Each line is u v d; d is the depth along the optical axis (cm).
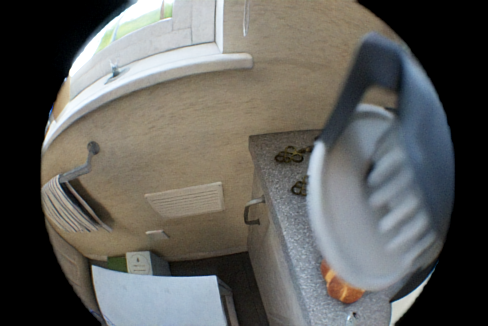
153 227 65.9
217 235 84.7
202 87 29.5
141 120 30.7
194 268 104.6
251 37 23.3
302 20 20.7
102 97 20.1
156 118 31.6
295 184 33.5
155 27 24.4
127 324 23.0
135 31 22.5
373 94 37.0
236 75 29.1
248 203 43.0
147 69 22.9
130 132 31.8
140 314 26.9
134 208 52.8
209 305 31.9
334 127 5.5
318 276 23.9
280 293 41.4
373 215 6.2
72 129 23.1
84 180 36.0
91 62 21.4
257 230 58.7
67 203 28.8
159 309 29.3
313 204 6.1
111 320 21.0
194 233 77.6
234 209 67.5
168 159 41.0
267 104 35.8
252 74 29.6
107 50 22.2
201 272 103.4
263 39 24.0
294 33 23.3
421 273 14.7
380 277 5.3
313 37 24.0
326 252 5.6
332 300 21.1
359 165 6.7
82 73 21.8
